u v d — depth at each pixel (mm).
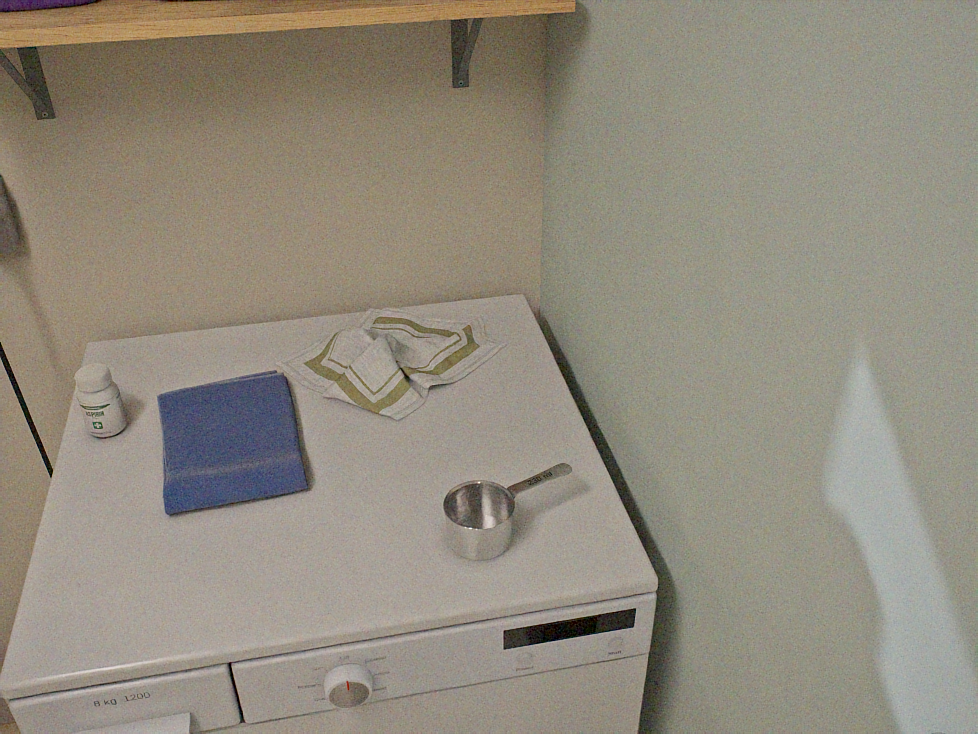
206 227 1450
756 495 873
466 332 1402
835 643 760
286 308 1554
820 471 750
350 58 1353
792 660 841
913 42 575
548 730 1150
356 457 1207
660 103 988
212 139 1378
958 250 557
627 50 1066
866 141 635
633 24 1038
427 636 1007
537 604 1016
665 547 1145
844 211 672
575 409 1285
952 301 568
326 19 1087
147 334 1530
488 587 1026
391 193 1480
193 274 1488
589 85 1220
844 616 741
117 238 1431
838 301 694
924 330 598
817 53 681
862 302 663
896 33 590
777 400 808
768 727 910
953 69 543
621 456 1279
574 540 1083
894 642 675
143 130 1351
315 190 1452
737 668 968
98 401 1207
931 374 597
